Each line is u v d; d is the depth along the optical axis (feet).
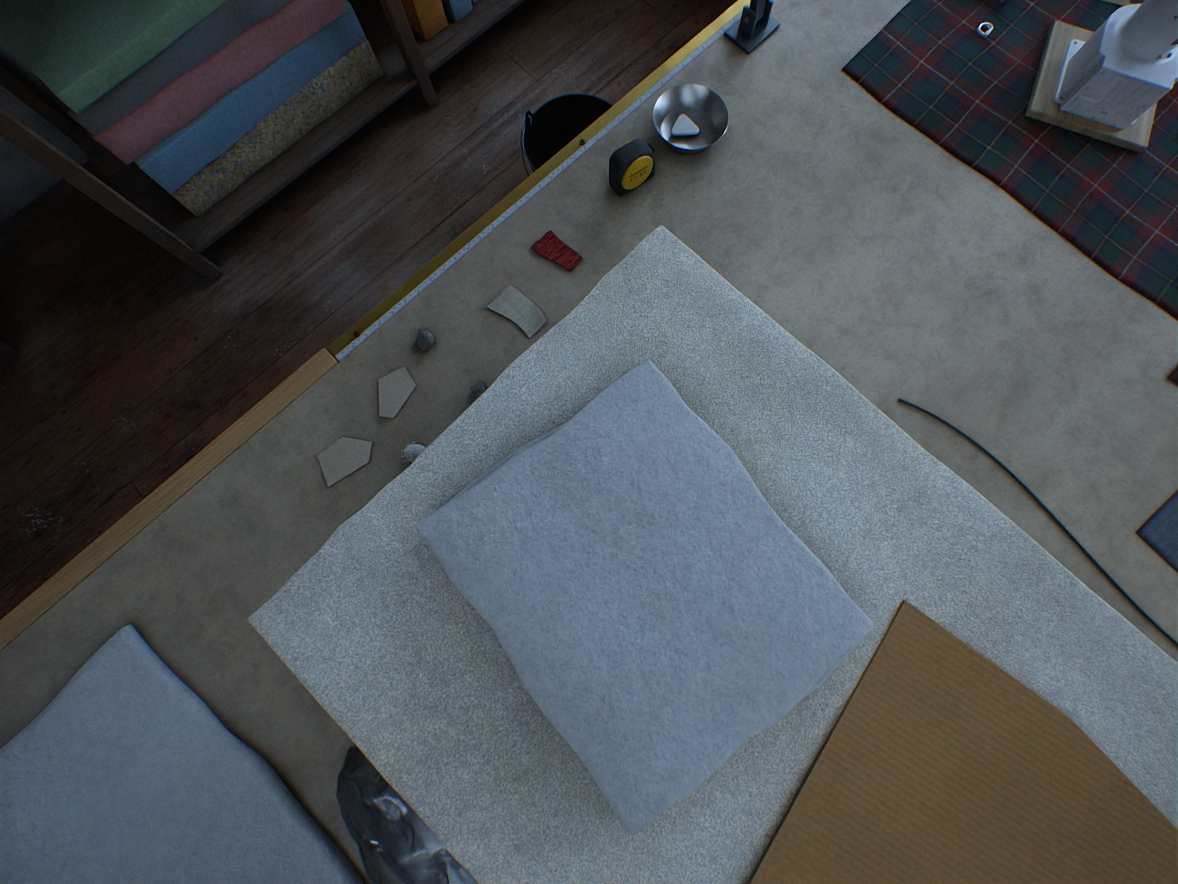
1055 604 1.749
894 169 2.734
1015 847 1.598
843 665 1.696
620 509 1.634
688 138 2.749
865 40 2.887
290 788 2.148
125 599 2.280
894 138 2.770
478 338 2.529
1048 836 1.605
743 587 1.595
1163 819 1.618
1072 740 1.657
